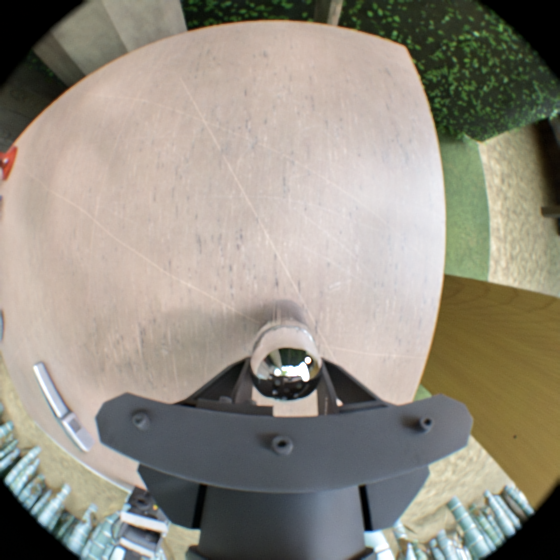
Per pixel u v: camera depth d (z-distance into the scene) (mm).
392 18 201
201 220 172
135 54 128
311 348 93
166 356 190
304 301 183
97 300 181
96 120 147
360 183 170
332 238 176
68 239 169
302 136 163
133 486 245
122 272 177
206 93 152
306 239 176
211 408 51
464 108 524
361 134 162
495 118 444
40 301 179
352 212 173
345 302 184
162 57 136
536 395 179
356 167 168
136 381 195
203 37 133
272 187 170
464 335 553
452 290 674
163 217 171
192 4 168
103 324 185
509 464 138
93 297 180
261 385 84
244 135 162
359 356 192
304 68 149
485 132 611
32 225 162
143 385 195
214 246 176
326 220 174
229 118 159
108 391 198
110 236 171
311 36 138
